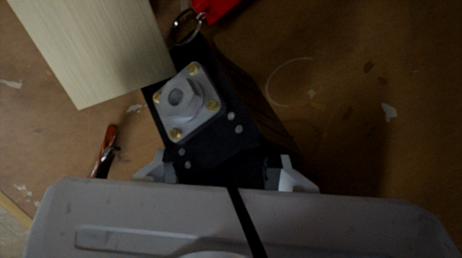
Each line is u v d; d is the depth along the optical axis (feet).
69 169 1.293
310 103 1.162
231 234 0.612
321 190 1.435
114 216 0.666
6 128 1.163
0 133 1.175
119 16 0.772
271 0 0.945
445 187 1.462
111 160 1.141
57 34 0.790
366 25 1.002
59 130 1.179
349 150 1.303
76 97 0.895
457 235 1.687
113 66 0.846
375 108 1.188
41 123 1.158
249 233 0.563
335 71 1.091
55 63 0.834
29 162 1.262
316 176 1.382
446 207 1.547
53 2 0.746
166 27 0.977
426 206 1.535
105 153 1.120
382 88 1.139
